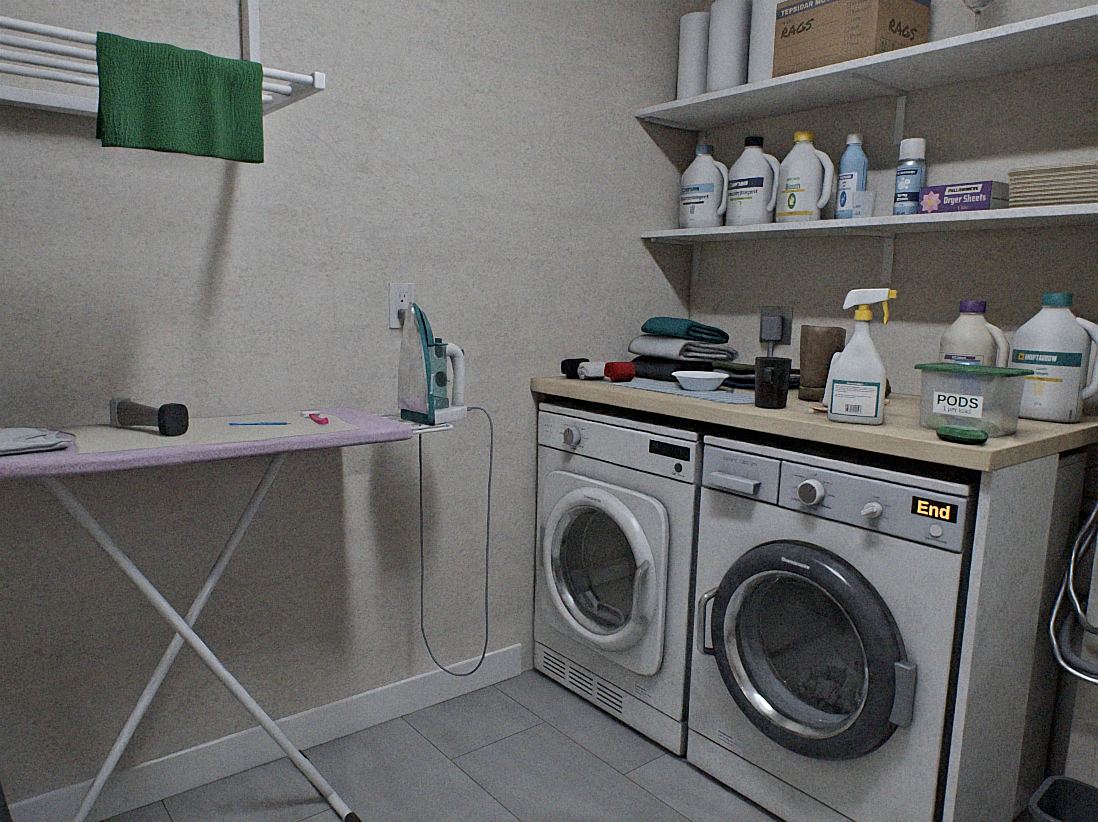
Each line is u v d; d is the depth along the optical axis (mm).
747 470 1760
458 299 2141
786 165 2189
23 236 1518
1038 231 1872
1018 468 1435
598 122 2359
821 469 1619
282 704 1984
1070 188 1647
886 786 1565
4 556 1571
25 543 1590
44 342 1563
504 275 2224
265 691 1952
